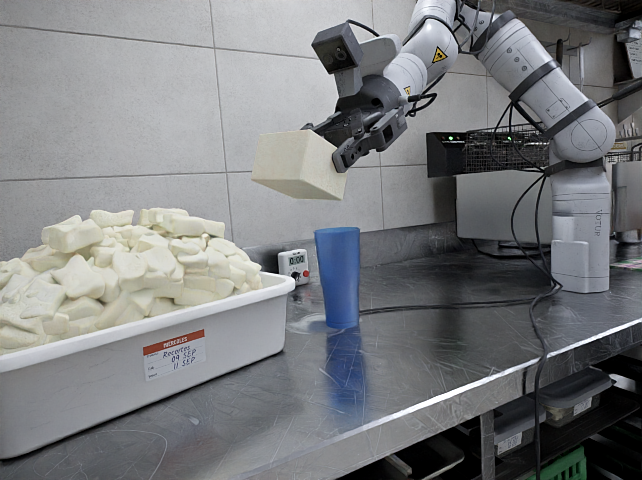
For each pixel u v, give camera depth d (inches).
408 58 21.44
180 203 36.20
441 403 16.60
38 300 15.72
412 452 29.11
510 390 18.60
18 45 30.18
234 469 13.05
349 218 44.61
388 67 19.77
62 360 14.84
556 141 29.20
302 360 21.14
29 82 30.62
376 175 45.92
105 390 16.12
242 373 20.09
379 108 18.29
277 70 39.63
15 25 30.04
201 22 36.05
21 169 30.72
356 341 23.26
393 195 47.23
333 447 14.25
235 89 37.83
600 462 41.55
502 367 18.83
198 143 36.59
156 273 18.35
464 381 17.75
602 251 29.39
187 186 36.38
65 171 32.02
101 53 32.65
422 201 49.34
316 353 21.93
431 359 20.19
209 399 17.72
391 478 26.68
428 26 23.14
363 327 25.53
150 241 19.81
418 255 48.50
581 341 21.21
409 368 19.36
